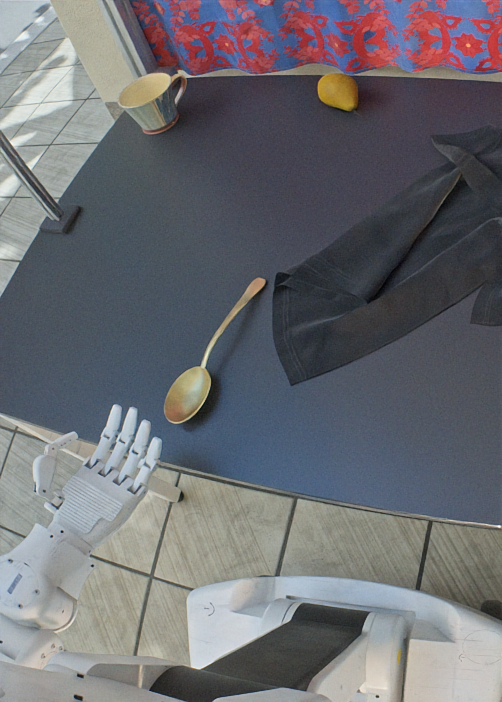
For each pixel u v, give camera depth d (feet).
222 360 2.449
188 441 2.251
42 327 2.539
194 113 3.340
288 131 3.201
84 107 7.322
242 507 4.440
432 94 3.335
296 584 3.187
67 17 3.350
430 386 2.387
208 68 3.541
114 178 3.070
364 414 2.324
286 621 2.684
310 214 2.867
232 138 3.192
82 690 0.874
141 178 3.056
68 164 6.665
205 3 3.096
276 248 2.761
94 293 2.643
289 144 3.142
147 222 2.876
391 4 3.057
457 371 2.421
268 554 4.239
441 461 2.222
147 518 4.349
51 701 0.649
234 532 4.324
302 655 2.122
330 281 2.630
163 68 3.456
